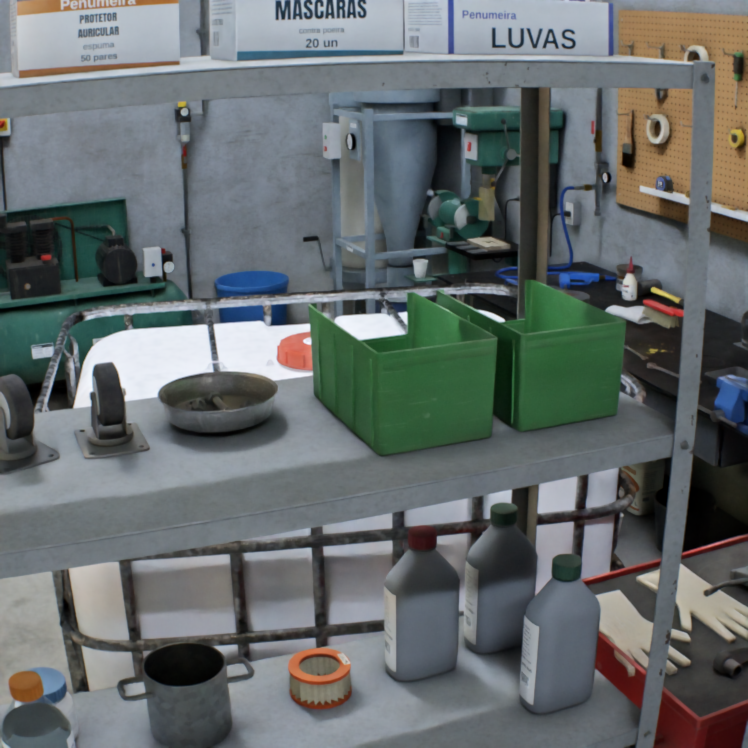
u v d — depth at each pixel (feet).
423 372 4.070
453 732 4.801
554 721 4.853
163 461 4.091
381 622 7.251
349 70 3.342
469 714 4.933
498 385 4.437
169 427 4.426
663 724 5.212
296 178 19.997
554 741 4.705
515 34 4.003
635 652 5.545
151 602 7.004
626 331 12.008
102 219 18.559
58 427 4.429
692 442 4.333
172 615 7.062
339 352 4.357
